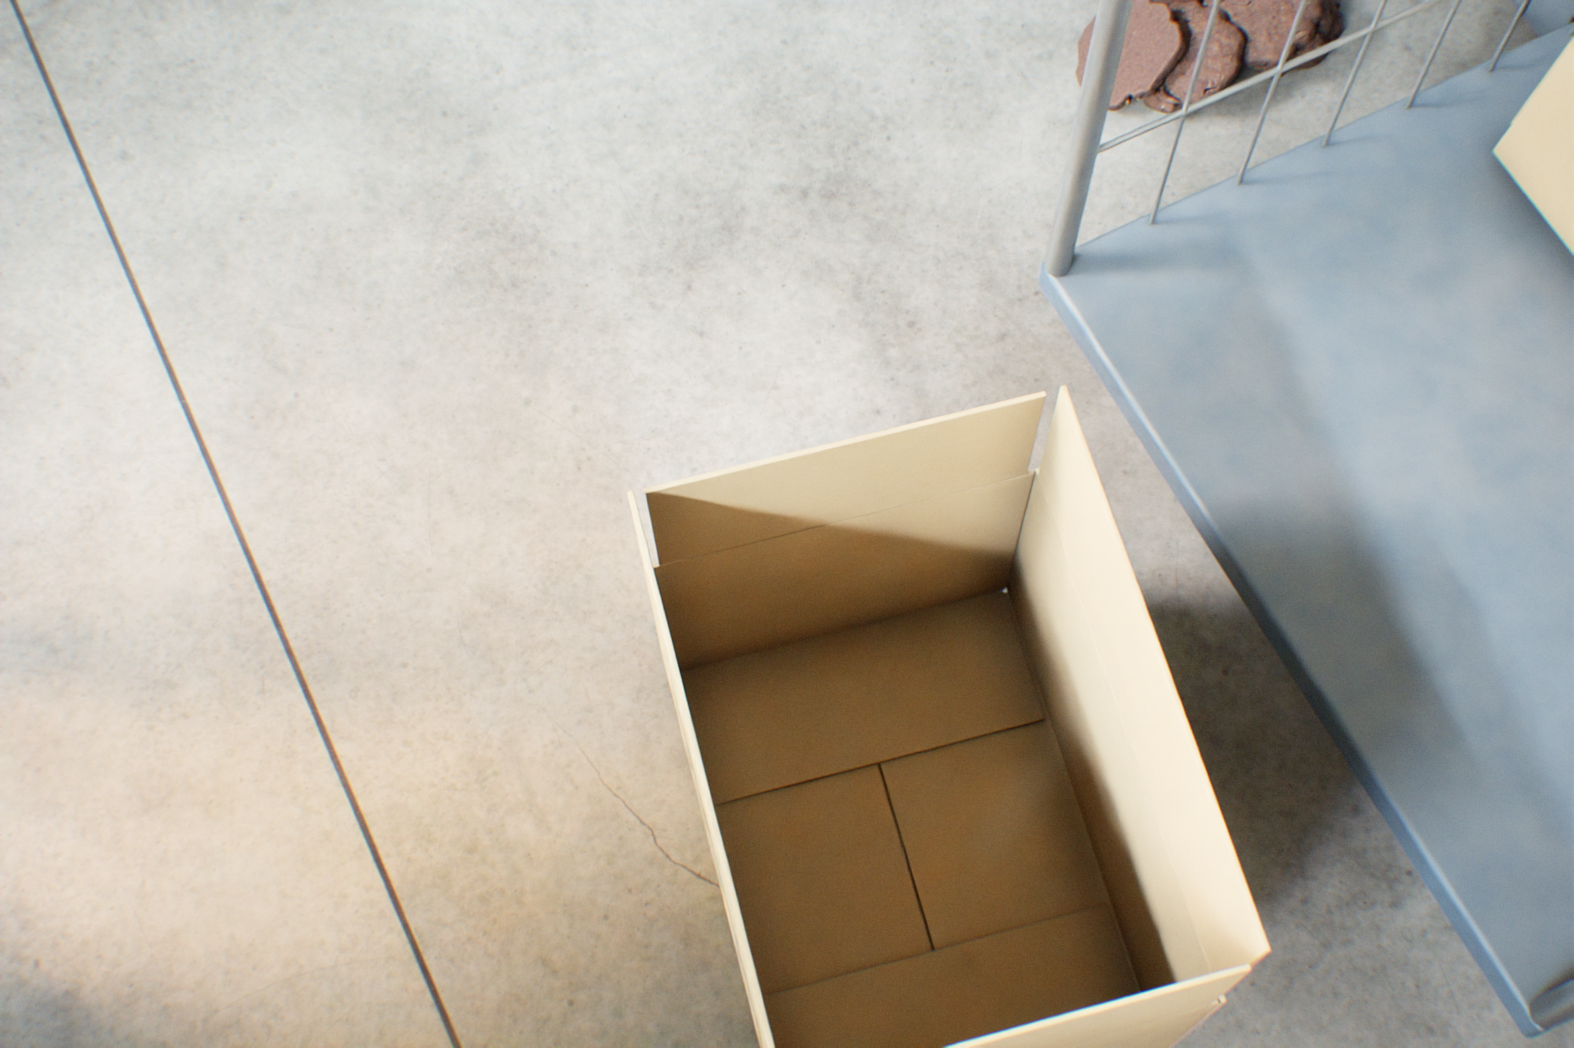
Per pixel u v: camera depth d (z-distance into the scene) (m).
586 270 1.796
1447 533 1.508
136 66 1.895
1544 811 1.418
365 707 1.626
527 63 1.891
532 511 1.698
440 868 1.570
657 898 1.559
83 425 1.736
